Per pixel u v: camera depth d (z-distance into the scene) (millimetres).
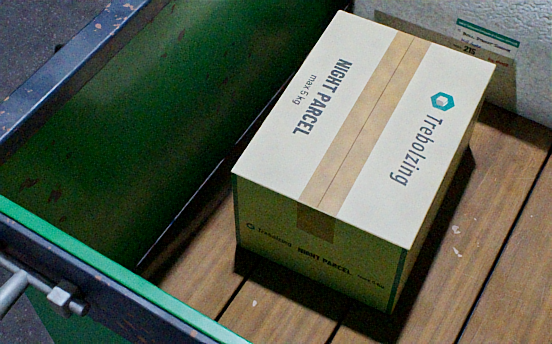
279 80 1094
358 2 1088
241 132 1051
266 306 902
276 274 927
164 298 515
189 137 911
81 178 736
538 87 1018
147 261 940
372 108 878
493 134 1057
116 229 847
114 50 677
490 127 1065
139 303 513
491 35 998
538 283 917
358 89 895
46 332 1345
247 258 941
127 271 528
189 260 940
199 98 889
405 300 905
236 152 1042
